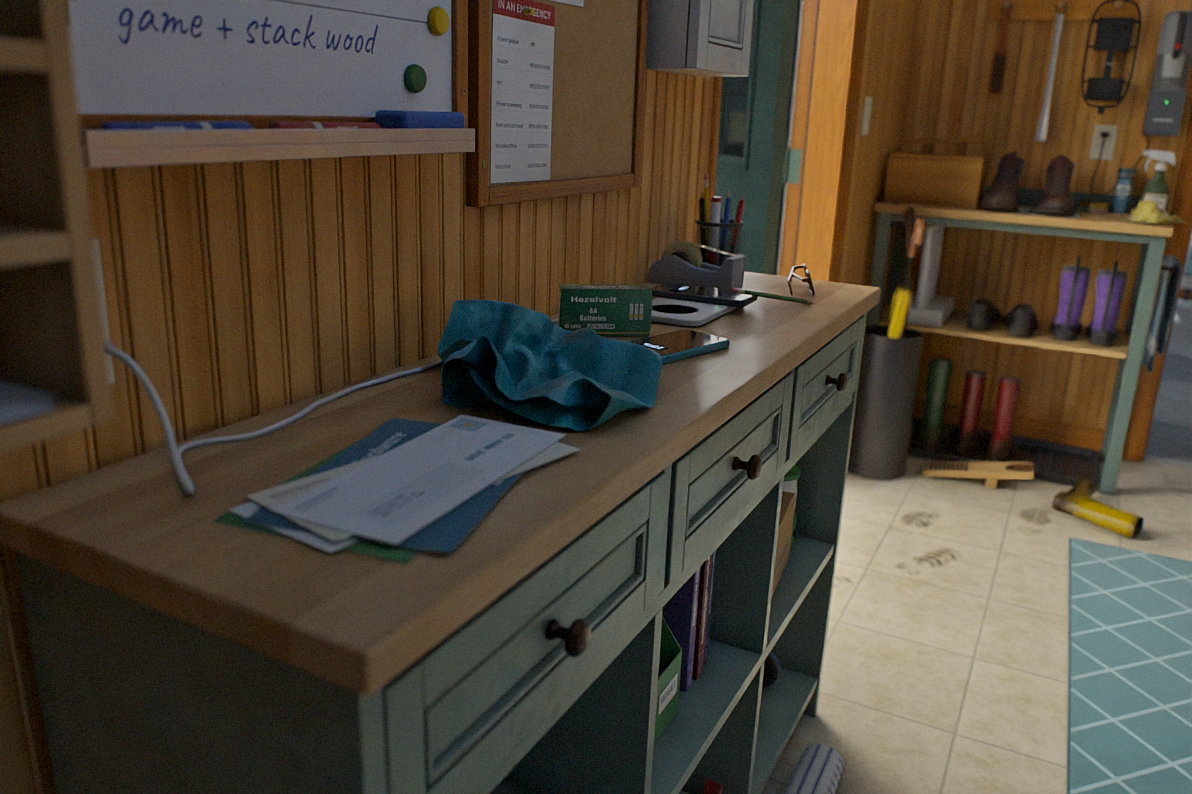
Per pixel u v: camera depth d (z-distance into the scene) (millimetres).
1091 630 2162
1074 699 1896
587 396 844
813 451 1693
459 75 1013
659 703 1143
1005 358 3426
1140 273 3100
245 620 521
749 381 1002
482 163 1078
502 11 1073
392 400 892
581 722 1001
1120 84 2974
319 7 829
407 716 554
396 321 1018
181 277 762
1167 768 1694
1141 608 2268
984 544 2606
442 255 1075
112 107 670
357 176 926
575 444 792
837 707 1860
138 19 676
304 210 871
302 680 529
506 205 1172
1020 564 2493
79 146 415
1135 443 3279
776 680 1789
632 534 827
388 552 587
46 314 441
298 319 887
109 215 697
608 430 830
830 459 1682
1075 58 3091
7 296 453
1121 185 3038
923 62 3317
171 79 709
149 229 728
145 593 562
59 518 618
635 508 819
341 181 909
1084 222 2818
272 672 541
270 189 830
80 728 666
